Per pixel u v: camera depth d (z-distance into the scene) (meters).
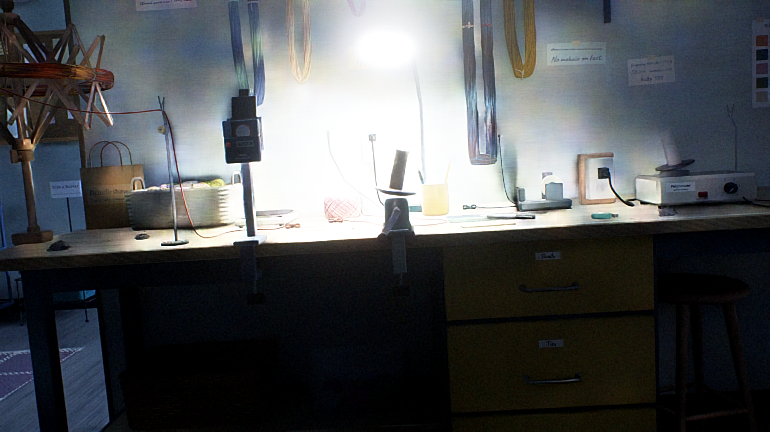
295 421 1.943
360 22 2.183
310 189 2.246
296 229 1.800
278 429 1.894
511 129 2.209
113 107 2.231
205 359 2.222
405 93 2.204
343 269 1.658
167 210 2.006
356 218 1.990
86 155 2.251
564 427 1.667
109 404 2.338
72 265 1.576
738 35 2.159
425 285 2.272
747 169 2.205
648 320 1.632
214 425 1.937
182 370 2.223
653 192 1.766
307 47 2.122
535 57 2.109
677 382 1.889
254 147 1.551
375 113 2.213
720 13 2.153
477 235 1.546
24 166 1.845
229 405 1.927
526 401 1.662
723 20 2.155
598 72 2.182
